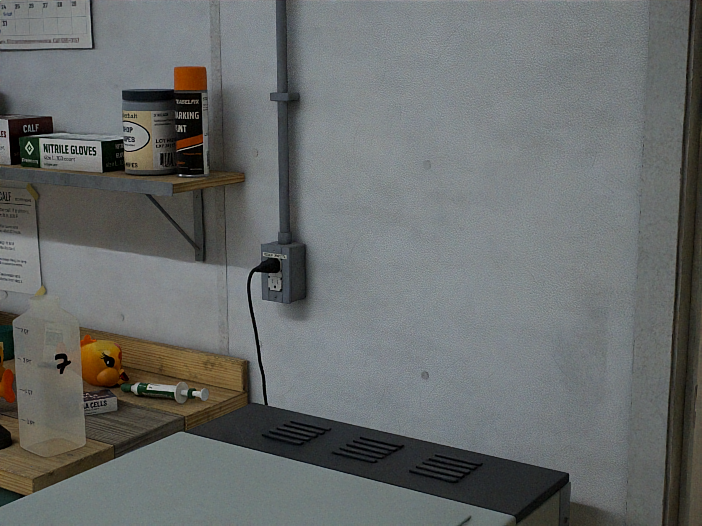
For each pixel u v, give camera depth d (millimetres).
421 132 2088
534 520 1814
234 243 2389
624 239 1902
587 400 1990
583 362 1982
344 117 2178
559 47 1910
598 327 1955
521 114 1969
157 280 2536
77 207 2642
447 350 2136
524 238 2006
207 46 2341
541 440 2055
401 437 2091
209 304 2459
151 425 2214
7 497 2036
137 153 2279
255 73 2281
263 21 2248
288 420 2186
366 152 2163
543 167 1963
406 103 2095
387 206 2157
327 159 2217
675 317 1874
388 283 2185
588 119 1902
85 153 2358
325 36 2172
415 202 2120
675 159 1818
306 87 2217
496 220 2031
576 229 1948
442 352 2143
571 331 1985
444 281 2114
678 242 1844
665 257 1855
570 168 1935
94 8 2504
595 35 1871
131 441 2149
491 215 2035
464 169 2050
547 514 1857
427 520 1714
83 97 2570
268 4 2235
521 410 2068
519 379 2059
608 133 1887
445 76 2040
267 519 1720
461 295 2098
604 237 1921
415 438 2211
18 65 2674
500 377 2081
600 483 2003
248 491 1826
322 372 2314
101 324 2663
